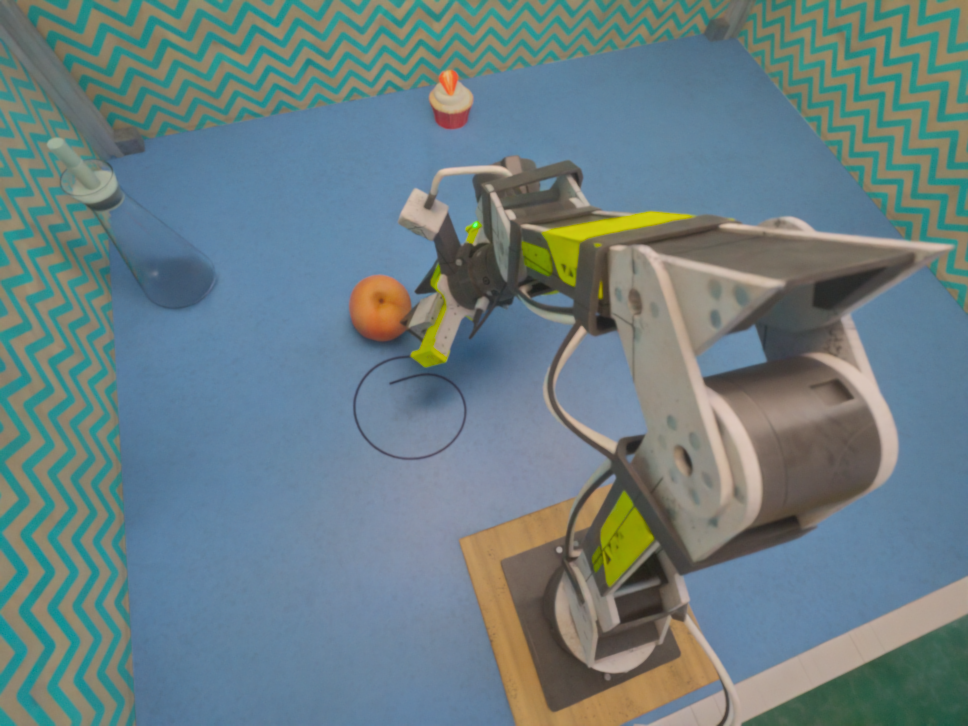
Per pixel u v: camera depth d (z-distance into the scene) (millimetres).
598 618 368
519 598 501
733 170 794
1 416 414
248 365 616
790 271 144
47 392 477
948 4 624
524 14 786
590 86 860
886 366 660
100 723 423
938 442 619
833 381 175
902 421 628
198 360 616
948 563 559
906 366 661
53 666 393
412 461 577
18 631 371
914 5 658
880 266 143
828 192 784
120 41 637
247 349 625
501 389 620
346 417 595
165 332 629
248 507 547
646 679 490
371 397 607
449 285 498
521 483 573
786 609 531
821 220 760
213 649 491
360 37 733
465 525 551
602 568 320
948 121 659
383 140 784
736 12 888
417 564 532
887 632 530
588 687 472
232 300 653
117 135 726
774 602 534
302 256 687
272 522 542
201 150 757
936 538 570
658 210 752
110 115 713
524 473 578
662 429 197
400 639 502
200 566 521
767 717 1136
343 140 780
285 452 574
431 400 609
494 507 560
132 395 593
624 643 411
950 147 665
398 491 562
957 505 587
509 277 370
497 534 540
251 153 759
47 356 492
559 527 546
